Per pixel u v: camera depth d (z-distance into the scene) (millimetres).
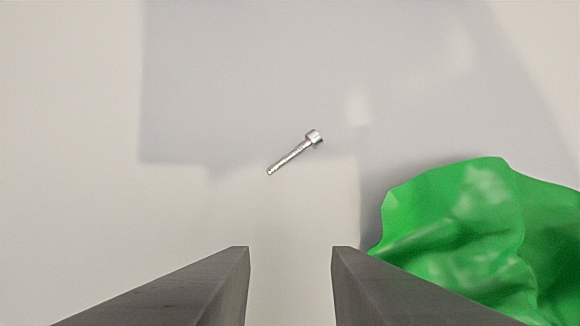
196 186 172
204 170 174
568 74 204
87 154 173
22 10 195
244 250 105
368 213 173
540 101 198
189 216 167
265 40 198
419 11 211
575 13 218
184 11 201
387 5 211
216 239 165
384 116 189
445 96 195
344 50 199
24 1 197
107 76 186
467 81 198
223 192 172
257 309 157
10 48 188
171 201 169
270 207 171
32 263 157
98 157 173
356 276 76
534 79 202
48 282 155
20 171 169
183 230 165
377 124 187
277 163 173
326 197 174
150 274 159
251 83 190
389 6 210
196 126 181
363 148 183
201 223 167
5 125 175
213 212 169
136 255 161
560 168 186
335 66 196
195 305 57
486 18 212
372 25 206
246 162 177
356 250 106
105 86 184
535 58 206
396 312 55
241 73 191
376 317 55
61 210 165
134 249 162
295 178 176
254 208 170
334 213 172
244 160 177
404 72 198
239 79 190
